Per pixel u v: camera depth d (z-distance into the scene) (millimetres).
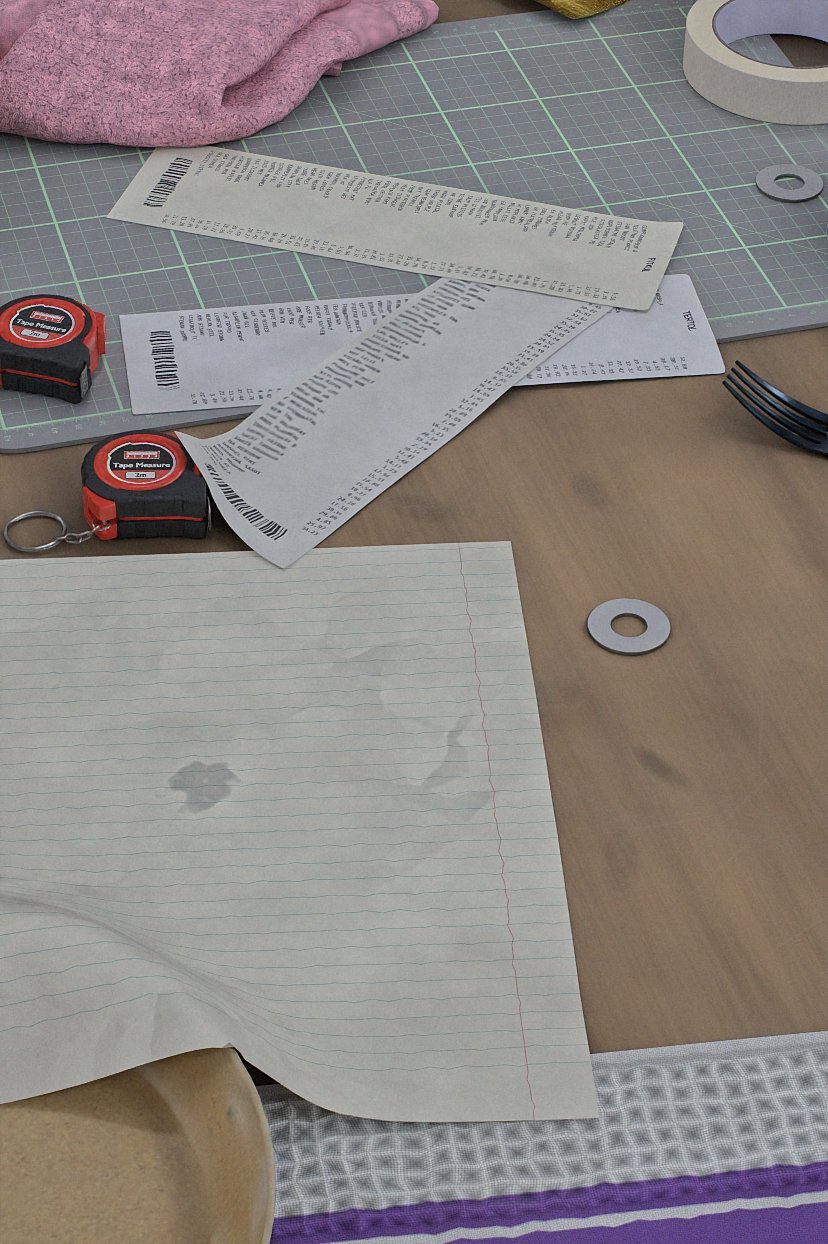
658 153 1350
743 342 1236
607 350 1224
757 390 1187
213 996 912
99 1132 888
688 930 970
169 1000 896
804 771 1031
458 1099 906
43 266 1267
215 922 968
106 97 1335
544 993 946
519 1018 937
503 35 1434
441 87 1393
